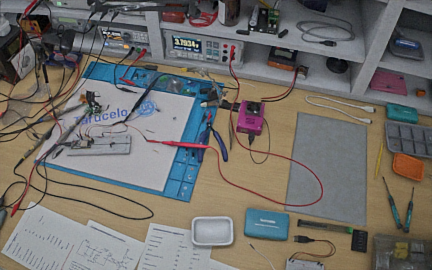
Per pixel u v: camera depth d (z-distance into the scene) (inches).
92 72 41.71
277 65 40.82
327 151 35.51
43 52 36.95
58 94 39.20
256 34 36.50
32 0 40.22
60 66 42.00
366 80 36.88
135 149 35.24
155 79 39.46
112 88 39.94
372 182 33.49
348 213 31.59
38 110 38.47
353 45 35.86
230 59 37.58
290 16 38.44
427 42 36.79
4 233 29.95
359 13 39.28
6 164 34.30
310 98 39.65
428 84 40.22
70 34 36.33
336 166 34.50
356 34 36.95
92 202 32.16
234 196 32.72
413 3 28.19
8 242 29.35
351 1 40.67
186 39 39.38
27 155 34.64
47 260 28.73
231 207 32.08
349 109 38.80
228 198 32.60
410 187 33.09
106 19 38.76
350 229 30.26
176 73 41.72
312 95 39.74
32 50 41.12
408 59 34.92
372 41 32.92
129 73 41.18
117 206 31.99
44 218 31.03
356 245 29.61
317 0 37.99
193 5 32.44
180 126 36.91
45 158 34.25
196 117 37.83
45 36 35.45
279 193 32.90
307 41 35.86
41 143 35.89
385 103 38.80
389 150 35.05
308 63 41.70
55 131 36.43
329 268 28.72
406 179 33.63
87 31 41.39
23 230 30.22
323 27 37.45
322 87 39.49
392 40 36.44
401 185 33.25
